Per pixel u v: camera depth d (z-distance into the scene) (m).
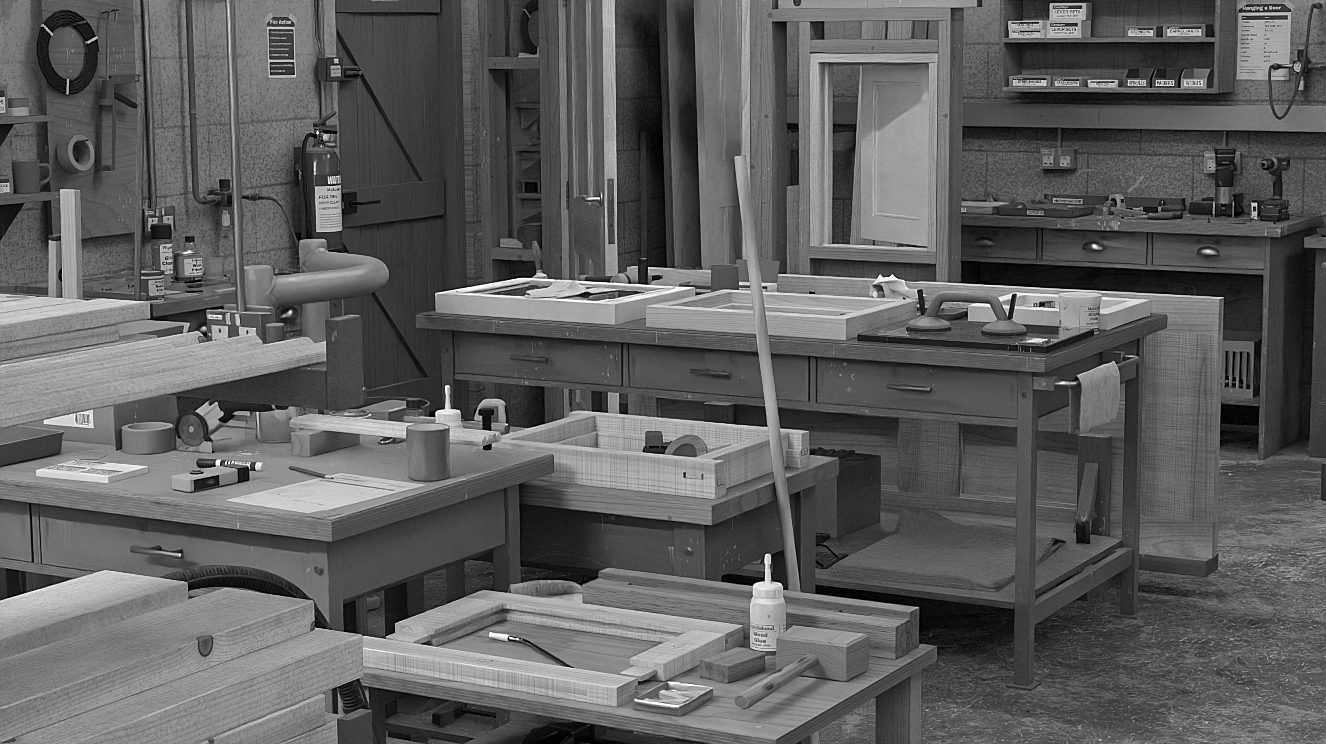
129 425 4.640
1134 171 9.650
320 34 8.331
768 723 3.579
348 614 5.497
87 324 2.361
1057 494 7.058
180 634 2.300
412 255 9.118
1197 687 5.941
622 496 4.508
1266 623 6.561
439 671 3.834
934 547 6.471
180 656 2.257
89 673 2.164
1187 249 9.023
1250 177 9.412
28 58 7.148
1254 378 9.078
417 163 9.069
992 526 6.814
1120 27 9.588
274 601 2.428
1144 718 5.682
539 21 9.053
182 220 7.797
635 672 3.789
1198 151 9.504
